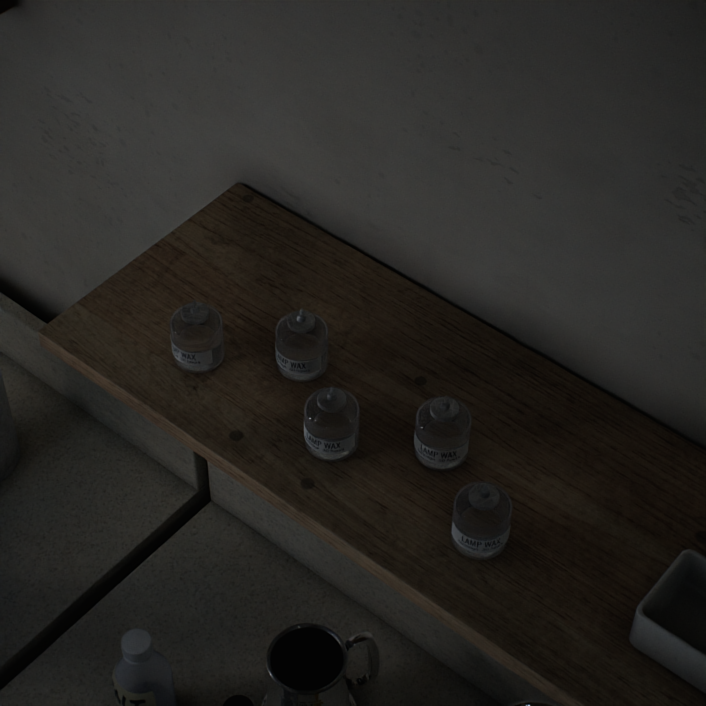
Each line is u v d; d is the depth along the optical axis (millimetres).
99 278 1758
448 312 1323
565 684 1070
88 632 1677
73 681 1634
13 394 1917
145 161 1539
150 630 1679
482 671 1602
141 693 1517
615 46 1041
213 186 1482
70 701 1618
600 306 1208
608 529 1163
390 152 1270
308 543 1698
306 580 1726
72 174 1656
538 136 1142
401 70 1201
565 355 1273
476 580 1130
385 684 1635
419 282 1350
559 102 1107
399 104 1226
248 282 1347
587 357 1256
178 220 1564
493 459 1210
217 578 1727
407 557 1144
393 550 1148
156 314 1319
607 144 1100
